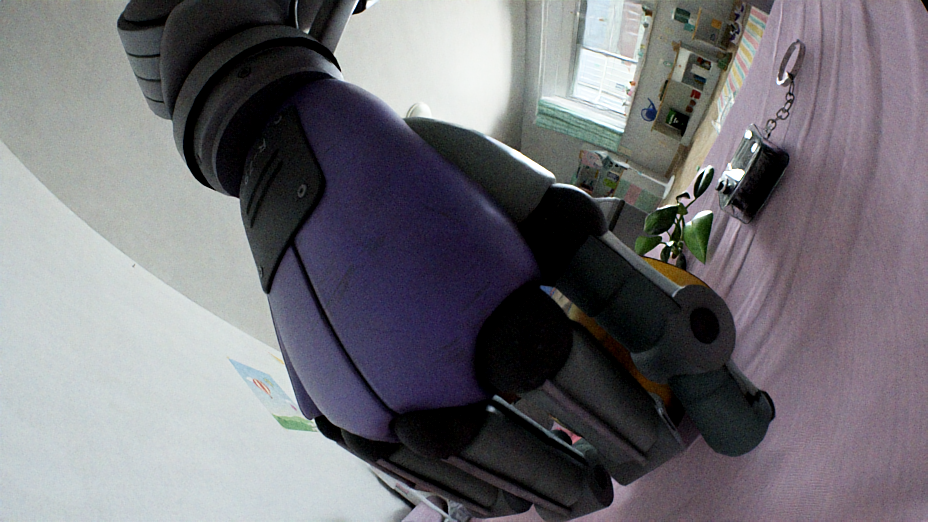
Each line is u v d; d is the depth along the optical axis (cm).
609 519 11.7
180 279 163.6
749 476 5.2
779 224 8.9
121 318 79.5
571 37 316.6
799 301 6.1
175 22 5.4
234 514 54.0
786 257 7.7
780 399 5.5
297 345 5.7
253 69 6.1
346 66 188.8
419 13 205.7
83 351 48.4
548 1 287.8
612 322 5.2
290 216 5.5
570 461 5.7
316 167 5.3
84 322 56.0
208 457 66.4
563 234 5.3
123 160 101.1
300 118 6.2
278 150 6.1
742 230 12.9
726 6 152.1
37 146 53.9
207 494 52.8
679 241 24.5
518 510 6.6
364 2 14.7
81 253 76.2
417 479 6.2
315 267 5.1
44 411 24.9
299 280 5.4
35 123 47.9
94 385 45.0
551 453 5.6
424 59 244.2
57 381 33.1
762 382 6.7
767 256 9.5
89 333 55.6
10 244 33.0
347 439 6.0
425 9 207.2
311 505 85.2
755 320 8.9
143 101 95.2
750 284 10.4
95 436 34.9
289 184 5.7
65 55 45.3
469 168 5.4
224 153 7.2
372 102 6.3
